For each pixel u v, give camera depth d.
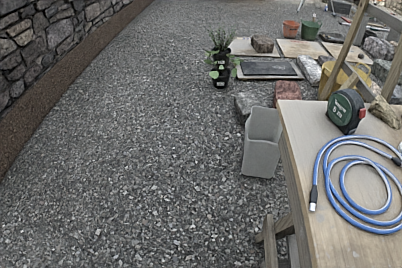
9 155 1.209
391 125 0.372
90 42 2.227
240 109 1.395
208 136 1.380
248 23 3.003
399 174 0.289
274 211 0.982
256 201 1.030
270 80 1.839
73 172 1.192
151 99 1.696
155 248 0.874
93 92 1.819
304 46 2.343
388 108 0.387
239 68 1.919
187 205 1.040
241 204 1.024
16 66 1.293
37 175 1.168
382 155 0.323
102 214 0.995
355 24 0.827
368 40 2.288
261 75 1.824
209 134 1.393
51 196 1.065
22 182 1.124
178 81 1.874
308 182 0.301
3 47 1.120
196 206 1.028
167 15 3.444
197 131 1.419
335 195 0.275
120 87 1.851
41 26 1.467
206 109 1.578
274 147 0.955
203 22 3.054
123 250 0.869
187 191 1.099
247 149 1.008
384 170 0.294
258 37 2.241
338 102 0.359
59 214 0.988
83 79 2.009
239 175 1.162
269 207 1.007
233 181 1.131
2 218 0.933
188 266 0.821
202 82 1.840
